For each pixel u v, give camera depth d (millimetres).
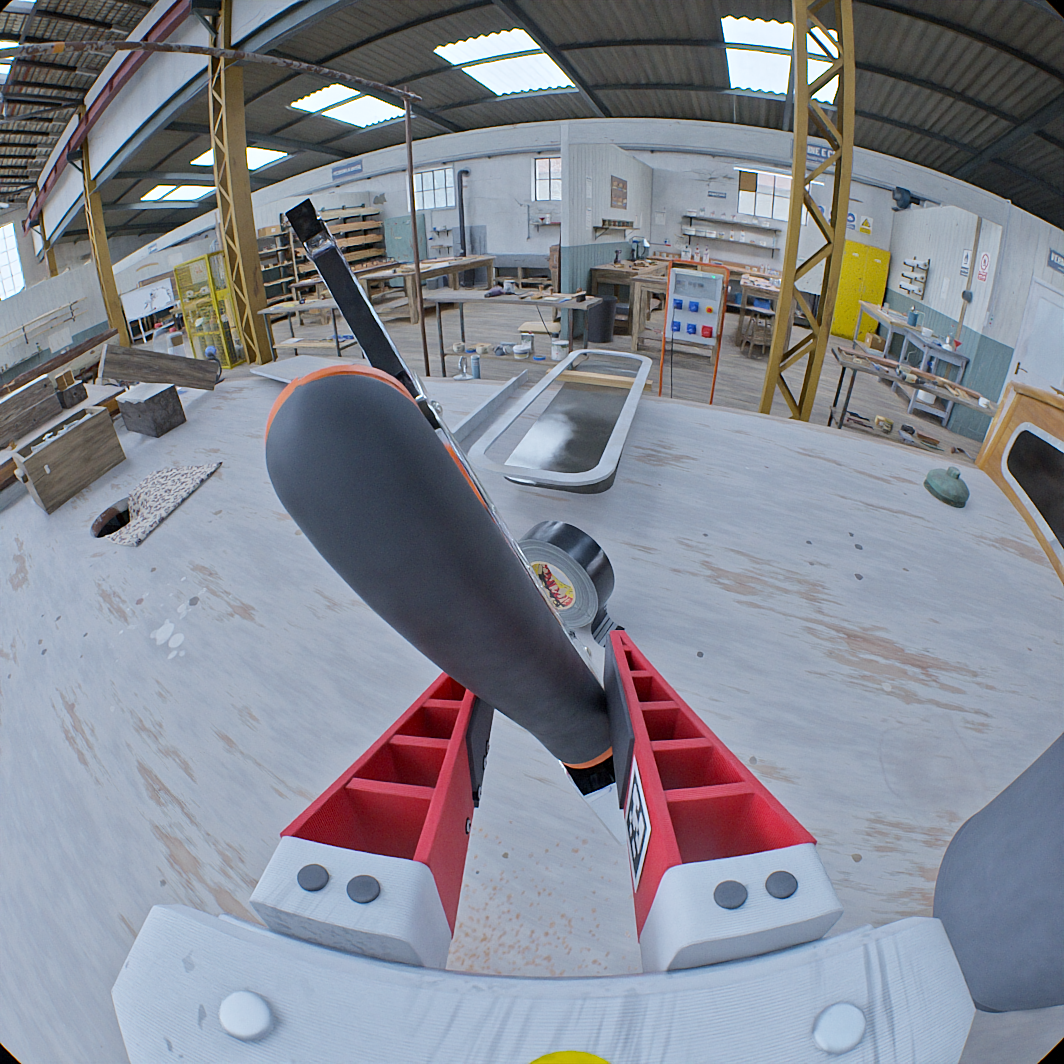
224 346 5364
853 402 4186
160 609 569
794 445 971
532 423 1033
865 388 4642
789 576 617
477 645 68
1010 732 348
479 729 89
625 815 79
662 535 701
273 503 794
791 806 356
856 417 3148
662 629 553
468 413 1089
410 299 6390
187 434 1106
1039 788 176
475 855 343
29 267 8270
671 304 3230
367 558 54
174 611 568
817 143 2918
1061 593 516
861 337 6817
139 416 1105
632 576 630
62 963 151
